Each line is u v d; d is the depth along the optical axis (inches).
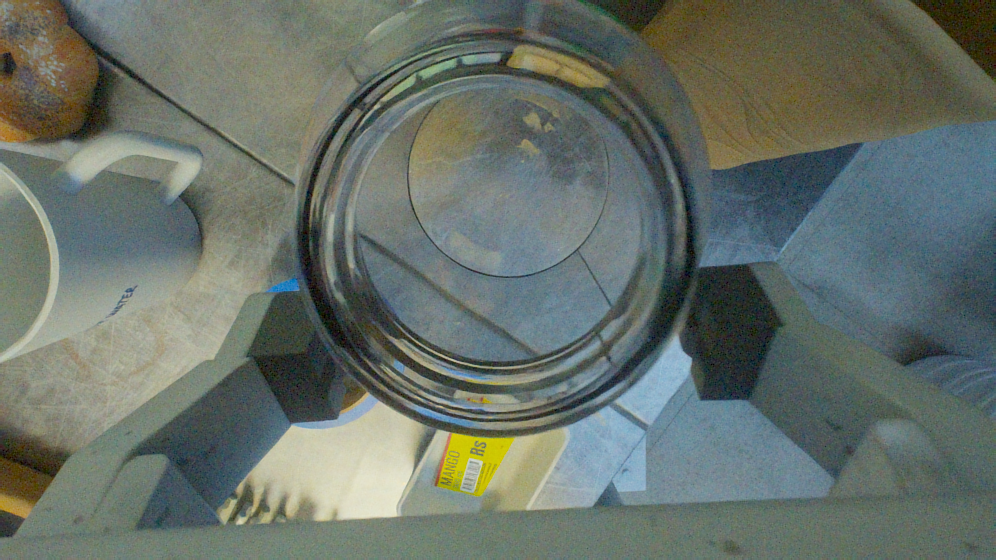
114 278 10.06
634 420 14.79
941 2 9.01
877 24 6.15
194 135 13.29
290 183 13.66
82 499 2.53
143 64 13.04
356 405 12.76
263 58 13.16
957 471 2.34
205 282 13.72
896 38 6.16
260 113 13.30
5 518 14.17
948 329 51.77
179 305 13.75
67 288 8.83
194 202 13.47
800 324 3.11
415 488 14.23
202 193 13.46
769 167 14.10
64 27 12.36
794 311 3.19
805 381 3.07
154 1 12.89
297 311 3.51
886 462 2.44
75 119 12.51
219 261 13.67
